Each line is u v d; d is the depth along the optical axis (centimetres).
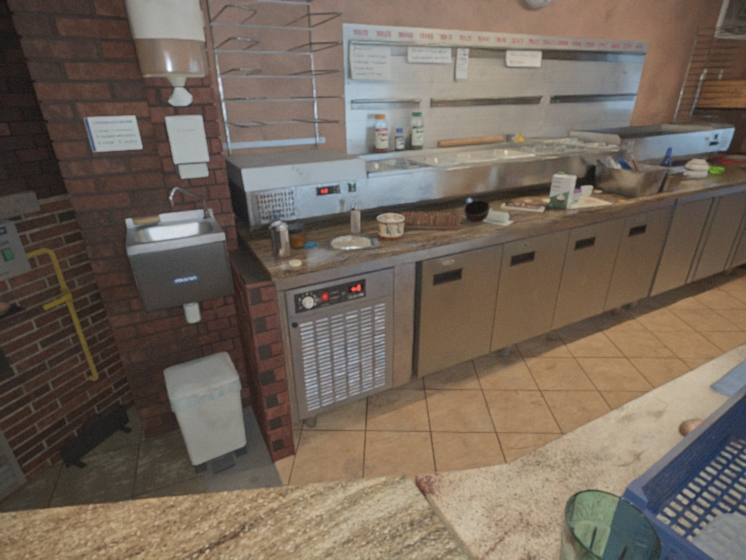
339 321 167.1
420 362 198.0
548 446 69.2
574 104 291.2
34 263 160.2
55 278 167.8
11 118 146.3
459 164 211.2
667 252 267.8
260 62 191.3
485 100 254.5
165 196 157.5
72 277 174.0
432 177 202.1
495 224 191.9
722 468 64.0
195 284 149.2
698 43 328.9
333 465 176.1
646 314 290.0
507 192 233.9
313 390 173.6
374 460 178.2
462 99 244.8
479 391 218.1
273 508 59.5
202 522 57.7
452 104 244.9
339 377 177.9
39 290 163.3
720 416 59.5
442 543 54.6
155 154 151.6
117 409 192.2
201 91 150.6
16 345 158.5
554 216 202.6
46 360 169.9
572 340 261.3
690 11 311.3
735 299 308.5
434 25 223.3
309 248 165.2
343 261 154.8
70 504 160.7
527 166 228.4
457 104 246.4
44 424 172.5
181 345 182.0
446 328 197.7
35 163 155.0
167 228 155.6
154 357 179.0
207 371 166.3
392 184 193.2
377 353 183.0
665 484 57.4
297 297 154.0
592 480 63.0
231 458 174.4
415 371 202.0
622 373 230.2
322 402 178.7
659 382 222.6
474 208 198.1
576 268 228.4
